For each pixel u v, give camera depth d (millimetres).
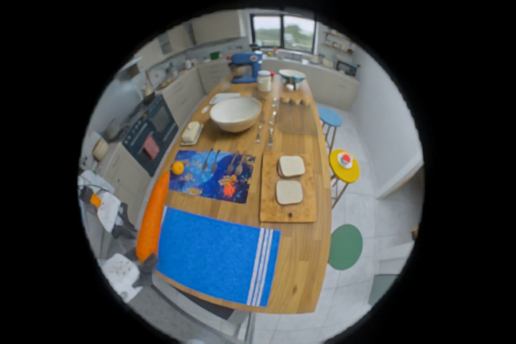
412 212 1158
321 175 649
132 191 1359
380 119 1223
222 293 430
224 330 845
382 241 1131
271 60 1780
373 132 1487
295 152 719
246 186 646
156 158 1776
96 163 939
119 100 1049
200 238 545
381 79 866
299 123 795
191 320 350
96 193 211
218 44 1847
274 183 626
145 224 238
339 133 2011
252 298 417
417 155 565
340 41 1148
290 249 509
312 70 1767
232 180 664
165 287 1094
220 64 1973
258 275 465
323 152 712
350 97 1939
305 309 366
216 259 503
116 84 833
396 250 710
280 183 609
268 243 525
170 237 546
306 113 879
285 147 737
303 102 865
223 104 790
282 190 594
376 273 893
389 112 959
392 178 1055
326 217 554
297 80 945
